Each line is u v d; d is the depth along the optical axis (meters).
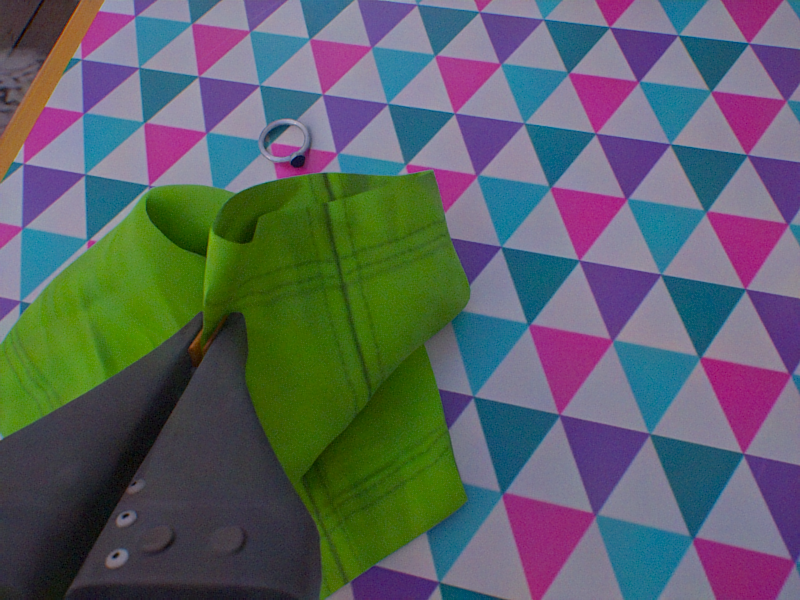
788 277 0.195
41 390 0.188
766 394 0.181
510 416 0.182
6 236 0.219
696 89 0.226
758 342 0.187
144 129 0.235
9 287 0.211
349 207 0.154
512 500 0.173
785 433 0.176
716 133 0.218
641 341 0.189
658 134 0.220
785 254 0.198
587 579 0.164
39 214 0.222
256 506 0.080
